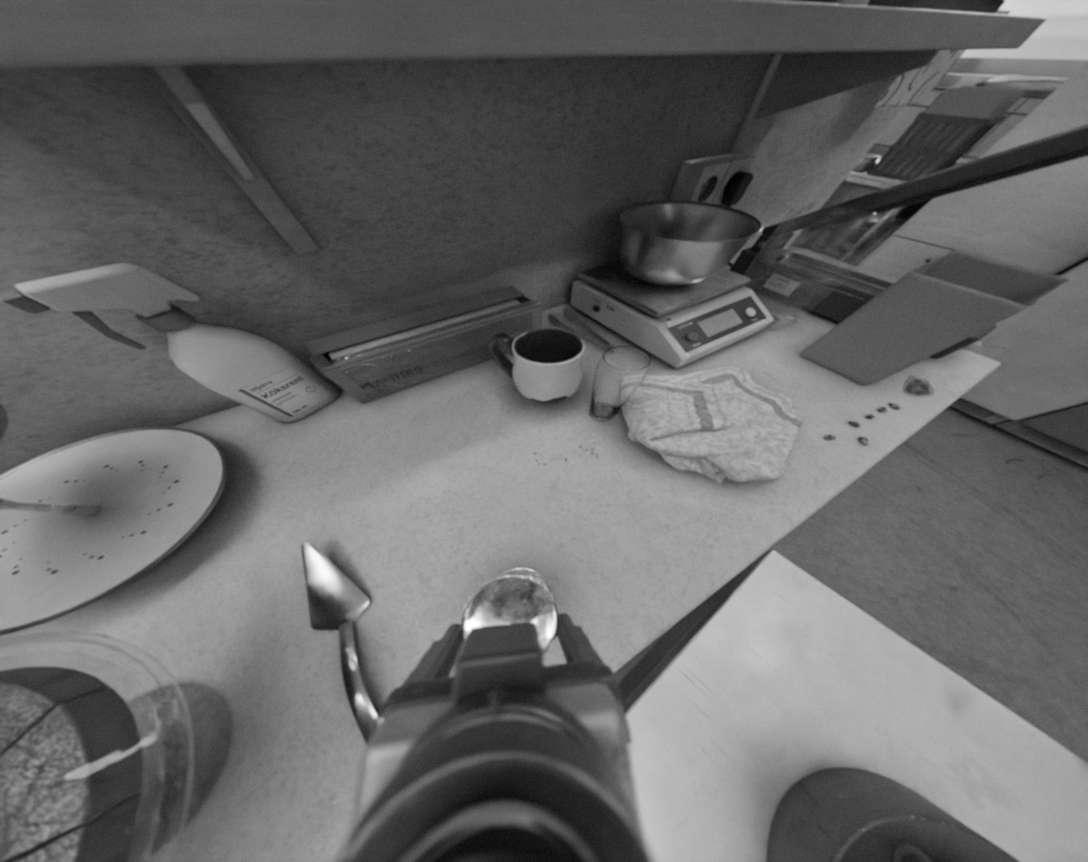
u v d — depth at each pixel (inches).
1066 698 33.21
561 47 5.78
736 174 18.21
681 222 18.39
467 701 3.39
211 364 11.47
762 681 9.96
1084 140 11.74
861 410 16.33
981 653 35.66
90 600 9.36
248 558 11.66
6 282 9.14
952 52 17.87
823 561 41.98
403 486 13.55
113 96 7.52
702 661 10.28
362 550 11.84
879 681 9.96
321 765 8.32
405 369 15.96
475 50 5.27
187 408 15.30
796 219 19.72
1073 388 45.65
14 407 11.80
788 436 14.34
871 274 19.08
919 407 16.47
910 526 45.00
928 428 56.41
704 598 10.86
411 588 11.02
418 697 4.13
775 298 23.47
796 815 7.90
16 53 3.52
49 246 8.96
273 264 12.01
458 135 11.46
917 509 46.64
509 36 5.33
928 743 9.08
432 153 11.53
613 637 10.11
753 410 14.62
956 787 8.54
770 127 18.46
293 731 8.73
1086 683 33.99
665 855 7.83
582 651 5.92
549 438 15.19
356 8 4.36
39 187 8.07
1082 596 39.32
